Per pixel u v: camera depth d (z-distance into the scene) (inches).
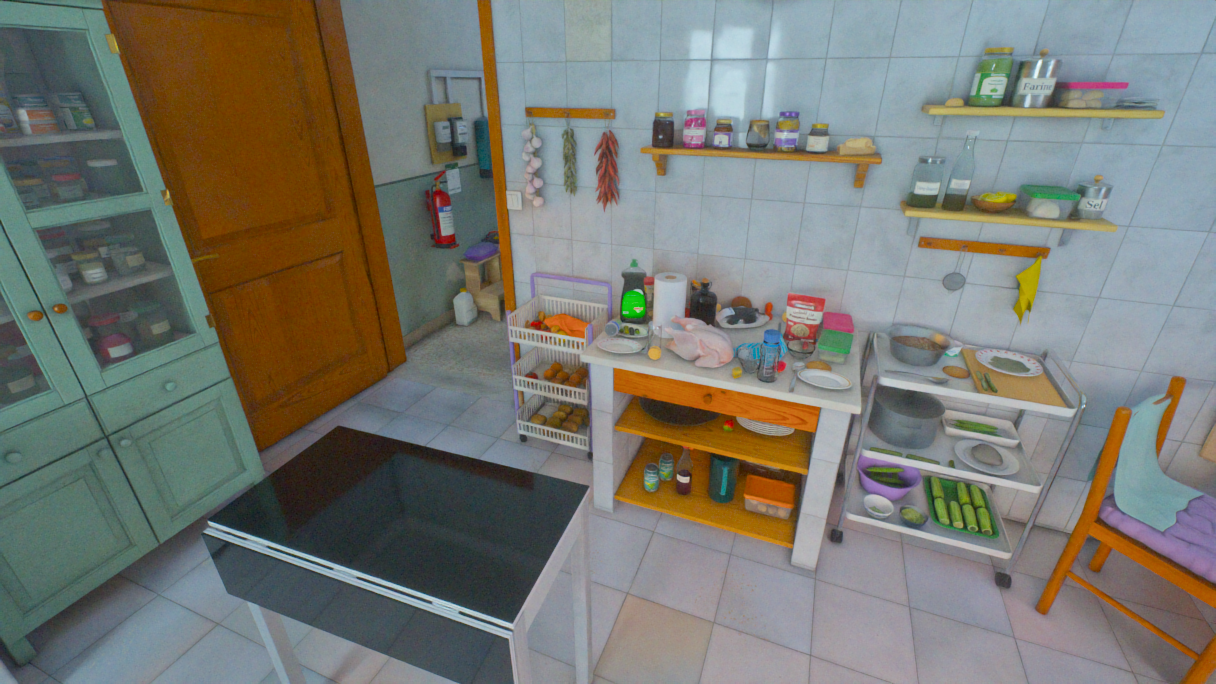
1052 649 69.44
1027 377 72.41
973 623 72.76
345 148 112.39
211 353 81.91
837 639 70.67
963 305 79.49
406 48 131.34
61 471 67.11
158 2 78.72
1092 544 85.18
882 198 77.79
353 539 46.86
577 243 99.24
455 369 136.82
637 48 81.91
